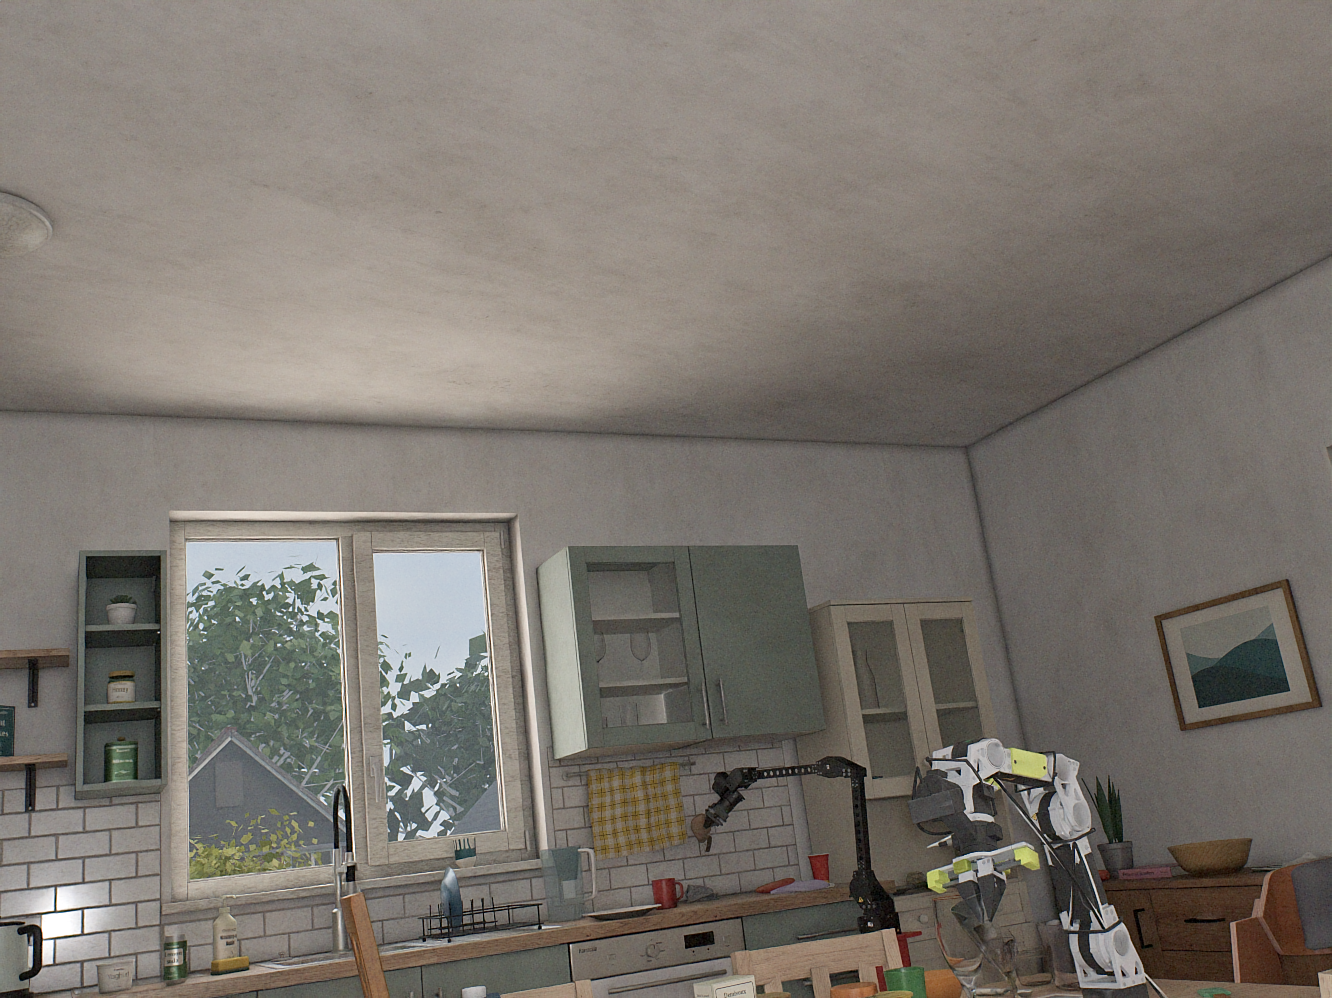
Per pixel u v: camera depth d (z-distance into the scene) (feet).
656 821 14.893
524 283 11.978
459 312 12.424
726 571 15.327
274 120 8.997
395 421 15.139
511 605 15.641
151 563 12.946
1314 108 10.573
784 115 9.719
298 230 10.524
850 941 9.299
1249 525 14.534
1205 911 13.370
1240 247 13.151
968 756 6.054
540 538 15.642
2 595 12.871
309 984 11.162
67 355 12.309
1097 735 16.608
